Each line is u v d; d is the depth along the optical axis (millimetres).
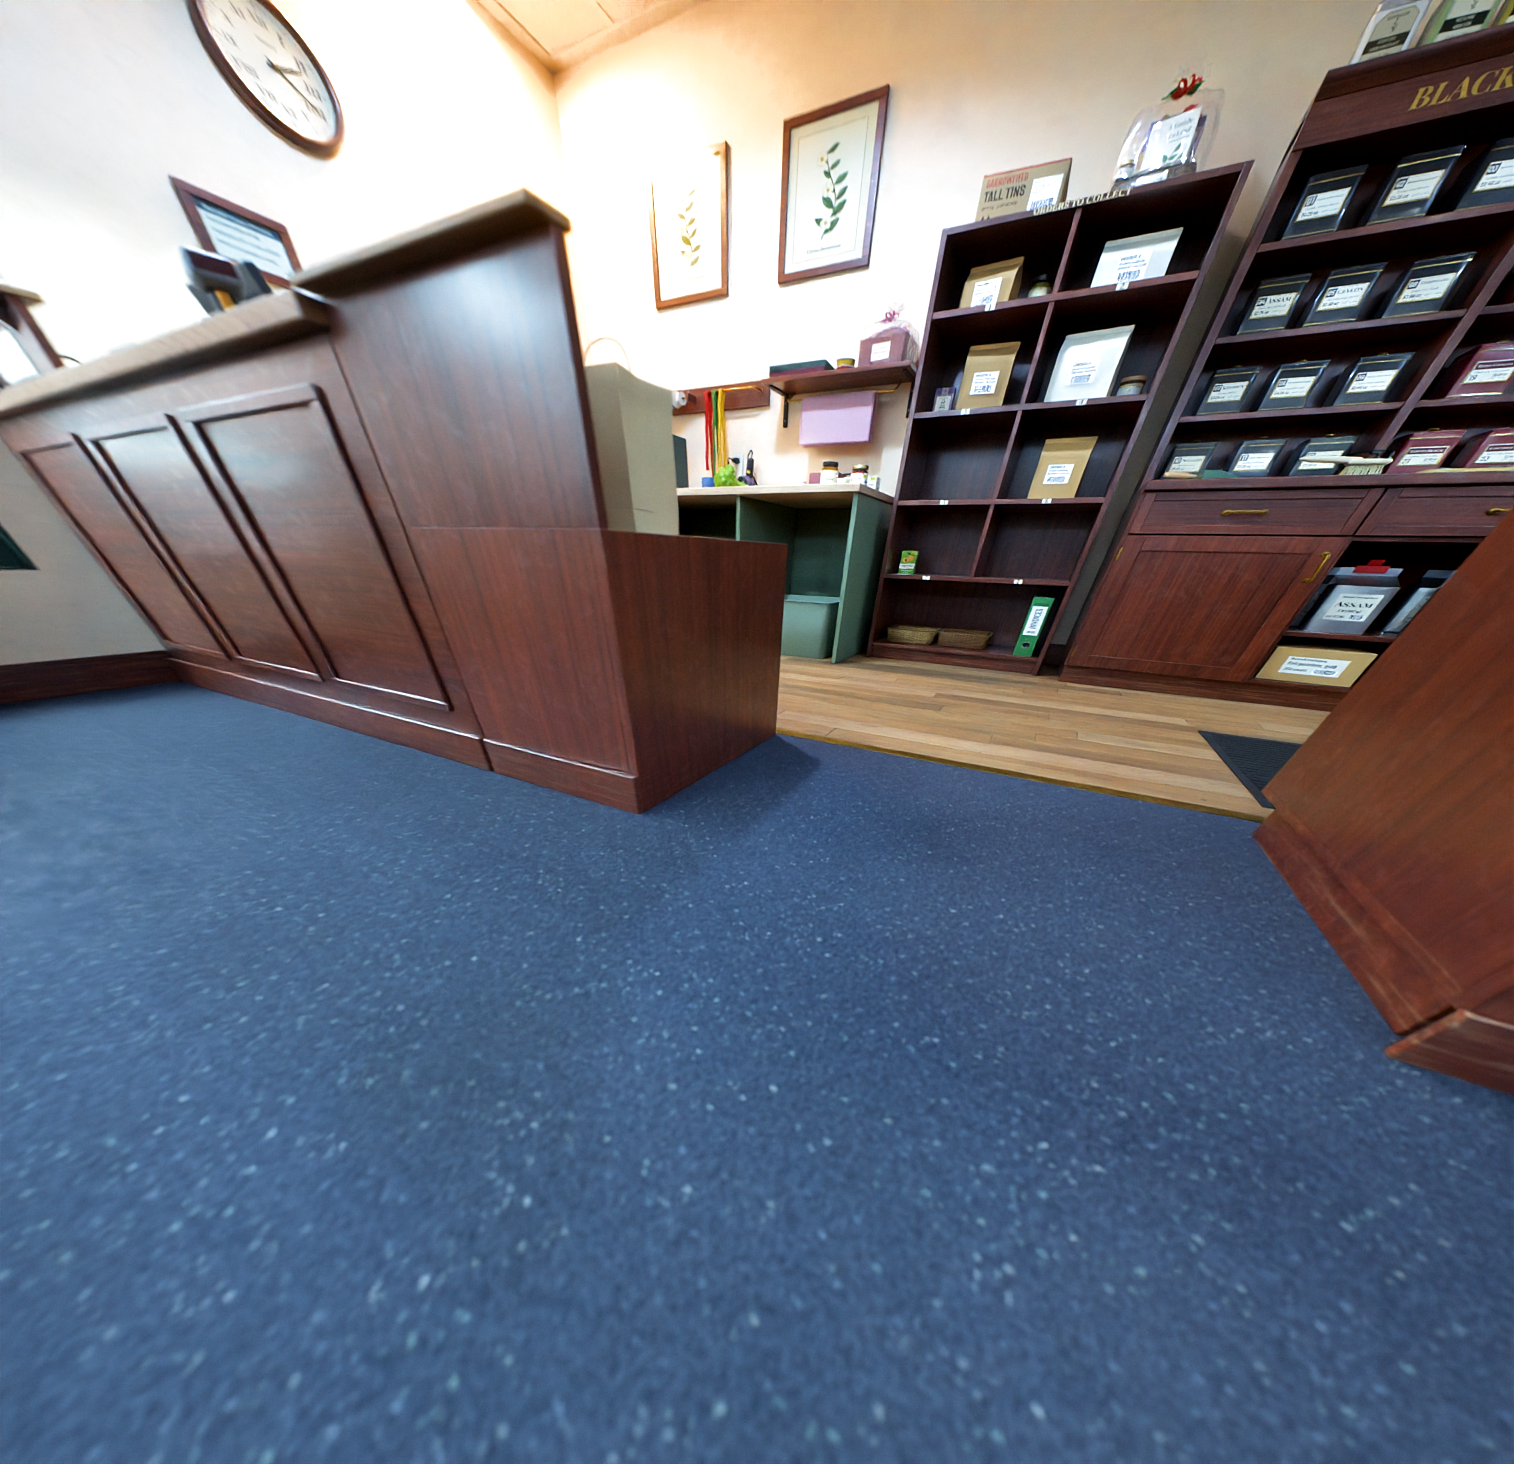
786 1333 310
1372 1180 398
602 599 681
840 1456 268
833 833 877
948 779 1111
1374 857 611
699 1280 331
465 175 1889
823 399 2140
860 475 1919
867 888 733
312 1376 288
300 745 1184
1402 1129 435
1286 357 1606
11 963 558
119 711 1376
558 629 753
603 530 626
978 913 688
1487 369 1376
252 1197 366
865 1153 405
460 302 535
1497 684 542
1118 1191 386
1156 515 1644
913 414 1861
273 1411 276
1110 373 1622
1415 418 1547
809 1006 537
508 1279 329
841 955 607
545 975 565
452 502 703
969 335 1806
